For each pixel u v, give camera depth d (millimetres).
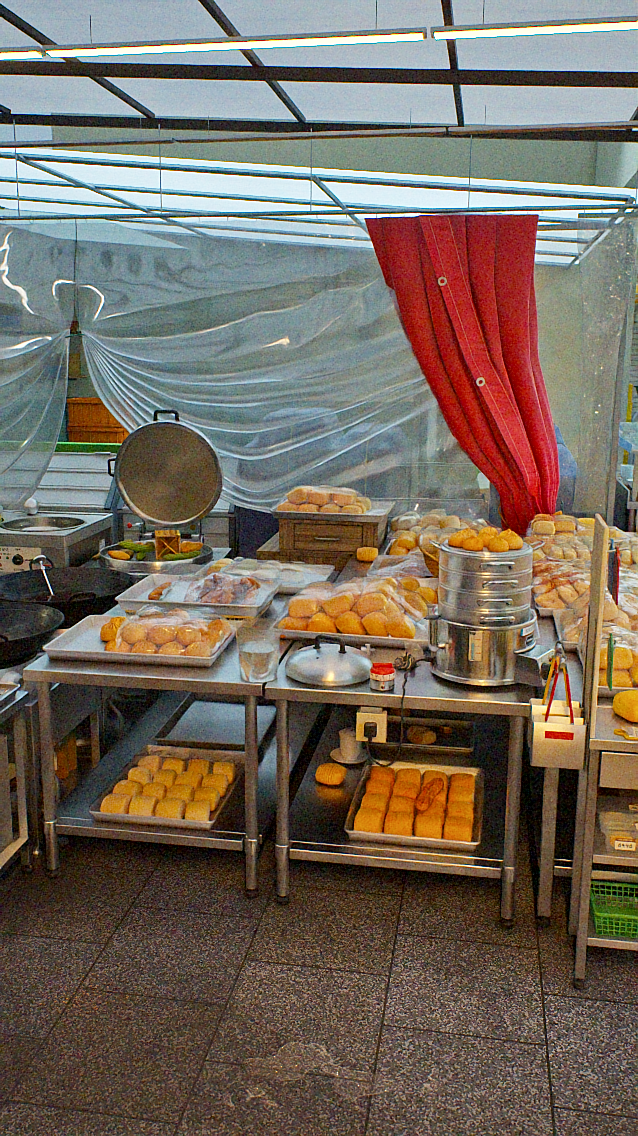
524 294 5048
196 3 3546
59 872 3159
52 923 2901
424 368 5200
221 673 2952
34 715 3183
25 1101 2220
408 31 2899
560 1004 2556
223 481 5162
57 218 5454
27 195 7859
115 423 8758
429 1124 2159
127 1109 2197
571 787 3356
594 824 2518
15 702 2994
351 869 3208
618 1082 2287
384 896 3051
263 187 6186
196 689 2898
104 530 5326
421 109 4906
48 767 3071
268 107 5065
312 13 3573
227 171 5469
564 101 4589
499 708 2729
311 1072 2311
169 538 5016
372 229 5173
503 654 2807
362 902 3018
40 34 4011
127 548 4876
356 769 3513
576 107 4686
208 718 3983
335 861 2934
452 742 3729
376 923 2908
